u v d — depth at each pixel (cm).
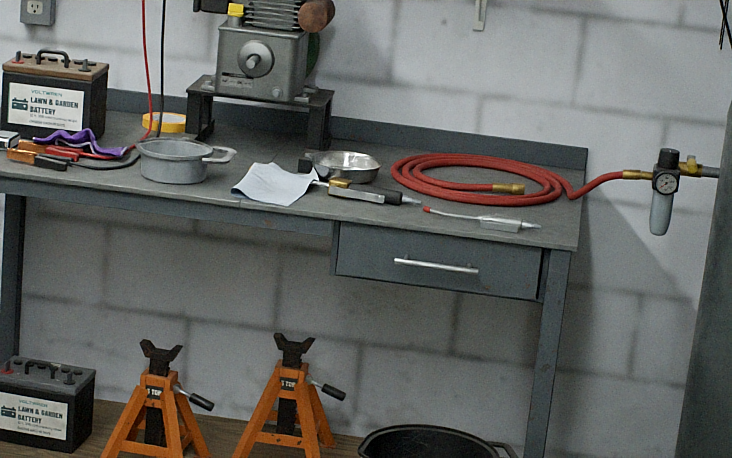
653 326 422.7
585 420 430.8
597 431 431.1
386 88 416.9
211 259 433.1
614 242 418.9
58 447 410.2
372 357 433.9
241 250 431.5
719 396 376.7
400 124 417.5
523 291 361.5
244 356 438.2
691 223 415.3
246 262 432.1
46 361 419.4
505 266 360.7
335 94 418.9
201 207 365.6
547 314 361.4
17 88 390.2
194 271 434.4
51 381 408.2
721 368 375.7
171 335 439.4
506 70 412.1
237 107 420.9
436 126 417.6
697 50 405.2
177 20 419.4
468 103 415.2
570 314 424.7
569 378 428.7
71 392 406.0
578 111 412.3
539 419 367.3
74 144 382.6
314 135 395.0
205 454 414.7
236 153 377.3
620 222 417.5
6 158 377.0
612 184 415.5
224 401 441.9
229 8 389.5
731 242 371.4
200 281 434.9
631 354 425.2
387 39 414.0
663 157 369.9
